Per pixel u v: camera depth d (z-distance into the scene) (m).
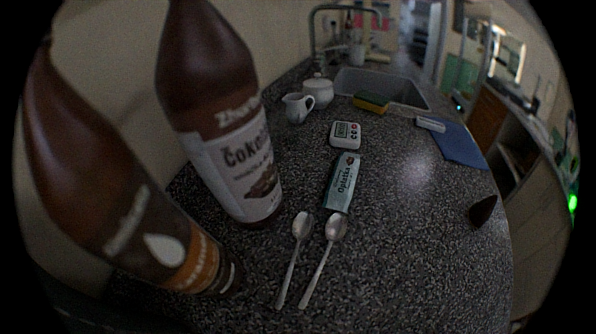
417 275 0.161
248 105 0.125
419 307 0.130
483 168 0.256
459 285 0.128
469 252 0.156
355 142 0.321
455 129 0.366
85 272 0.069
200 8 0.074
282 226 0.238
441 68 2.260
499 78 0.745
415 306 0.132
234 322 0.144
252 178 0.165
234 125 0.123
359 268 0.185
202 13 0.076
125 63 0.117
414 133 0.363
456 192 0.236
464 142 0.325
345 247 0.208
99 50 0.073
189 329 0.120
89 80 0.077
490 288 0.095
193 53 0.082
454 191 0.238
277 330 0.138
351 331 0.130
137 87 0.147
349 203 0.242
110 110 0.119
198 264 0.106
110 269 0.115
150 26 0.125
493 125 0.923
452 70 2.147
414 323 0.116
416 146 0.331
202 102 0.100
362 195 0.262
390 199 0.250
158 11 0.122
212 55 0.088
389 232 0.213
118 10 0.066
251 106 0.128
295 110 0.383
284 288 0.175
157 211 0.077
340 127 0.355
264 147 0.163
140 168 0.073
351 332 0.129
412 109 0.446
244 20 0.291
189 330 0.117
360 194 0.264
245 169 0.153
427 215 0.219
